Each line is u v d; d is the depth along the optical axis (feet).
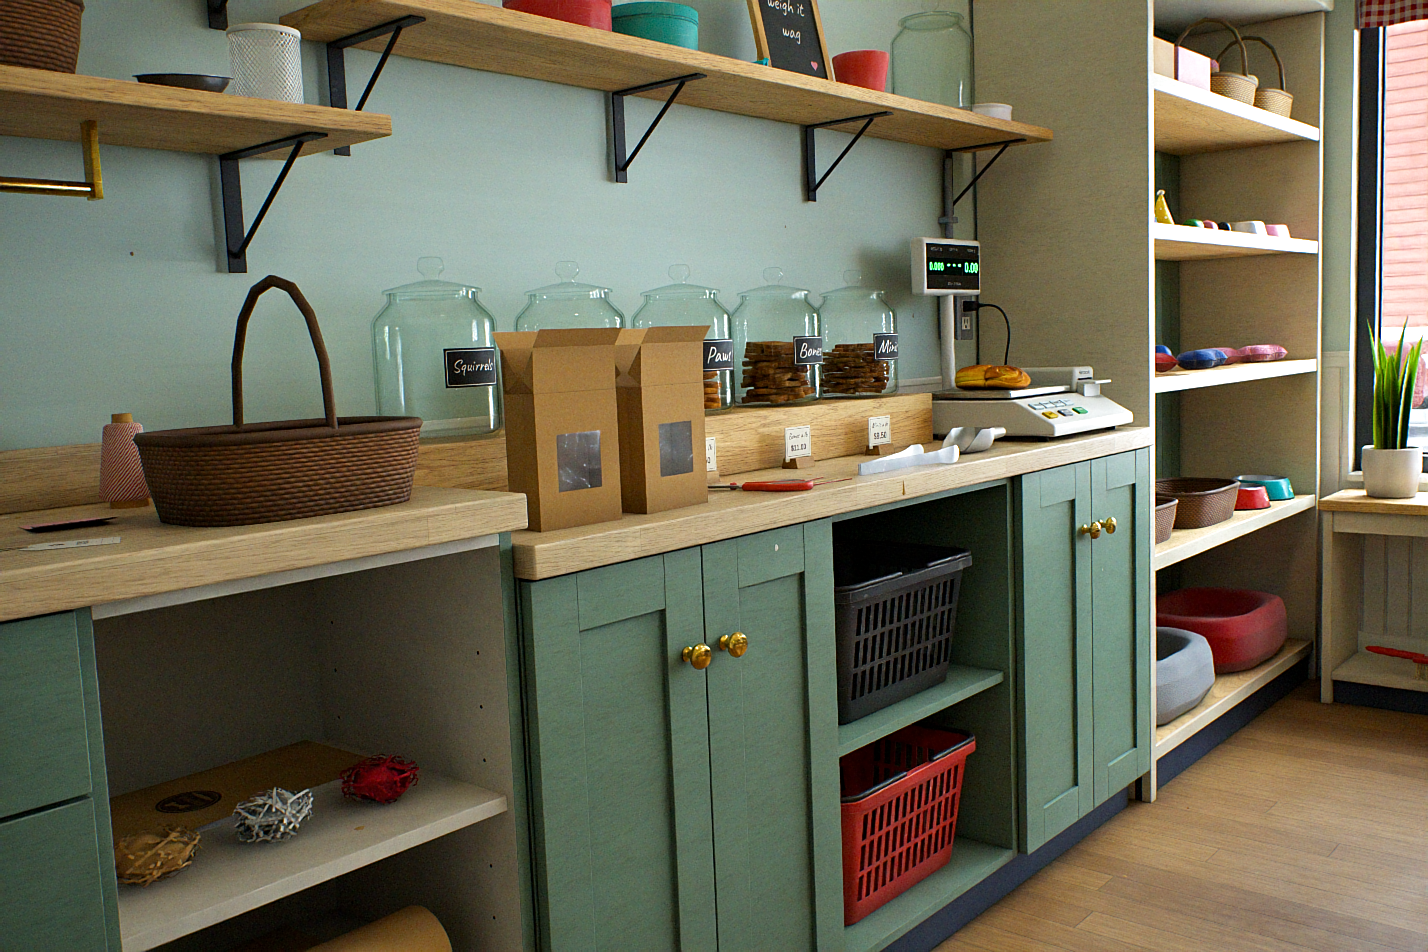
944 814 7.685
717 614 5.450
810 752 6.009
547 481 4.929
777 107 7.436
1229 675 11.247
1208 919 7.486
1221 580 12.886
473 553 4.714
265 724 5.343
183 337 5.107
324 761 5.121
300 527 3.887
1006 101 9.518
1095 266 9.194
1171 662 9.930
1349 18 11.746
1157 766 9.582
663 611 5.212
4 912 3.316
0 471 4.540
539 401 4.886
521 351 5.070
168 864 4.016
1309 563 12.304
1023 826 7.756
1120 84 8.932
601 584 4.918
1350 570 11.927
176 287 5.077
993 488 7.570
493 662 4.704
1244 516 11.033
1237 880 7.995
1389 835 8.594
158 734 4.995
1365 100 11.921
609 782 5.029
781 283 8.036
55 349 4.737
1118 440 8.440
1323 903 7.632
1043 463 7.627
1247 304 12.431
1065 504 8.022
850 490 6.101
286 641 5.402
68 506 4.726
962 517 7.732
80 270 4.794
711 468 6.490
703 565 5.368
